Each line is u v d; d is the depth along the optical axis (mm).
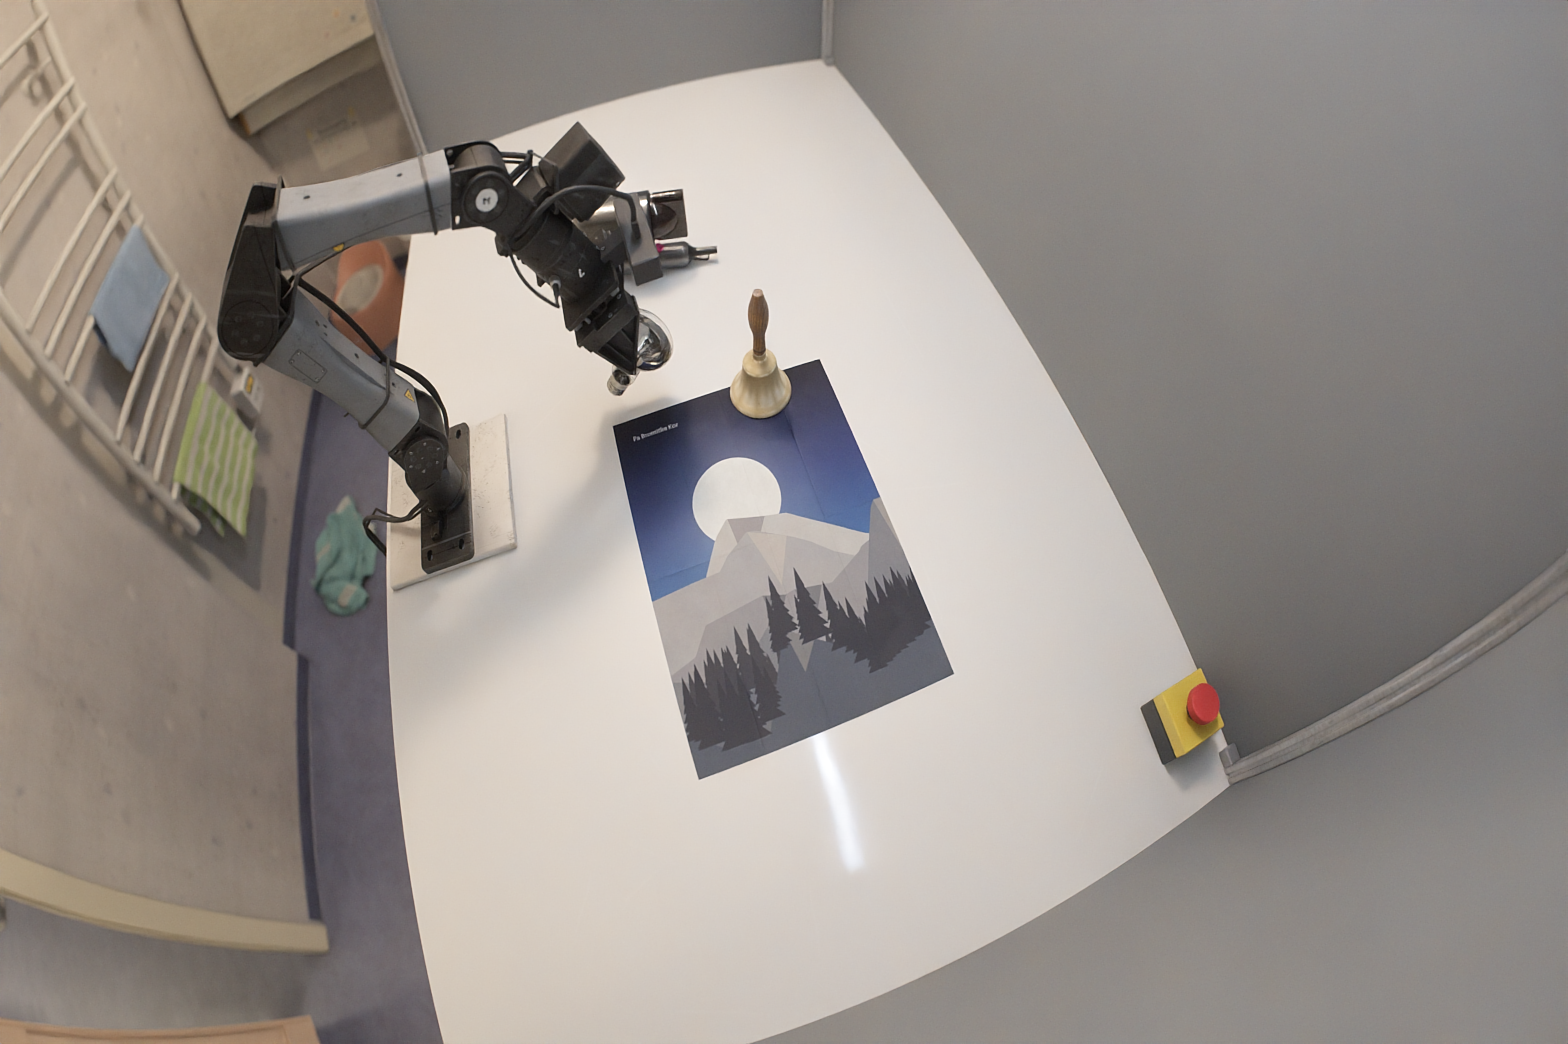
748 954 553
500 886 570
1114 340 702
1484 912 88
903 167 1082
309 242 408
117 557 736
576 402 837
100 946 895
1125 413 719
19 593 447
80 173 598
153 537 908
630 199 583
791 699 668
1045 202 751
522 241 559
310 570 1542
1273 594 530
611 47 1105
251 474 1235
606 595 717
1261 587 546
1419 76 224
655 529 754
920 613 710
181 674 885
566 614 705
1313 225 380
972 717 659
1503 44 137
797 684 675
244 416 1345
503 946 542
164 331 983
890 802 621
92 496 675
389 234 458
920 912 571
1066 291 769
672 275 944
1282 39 334
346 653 1439
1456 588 304
